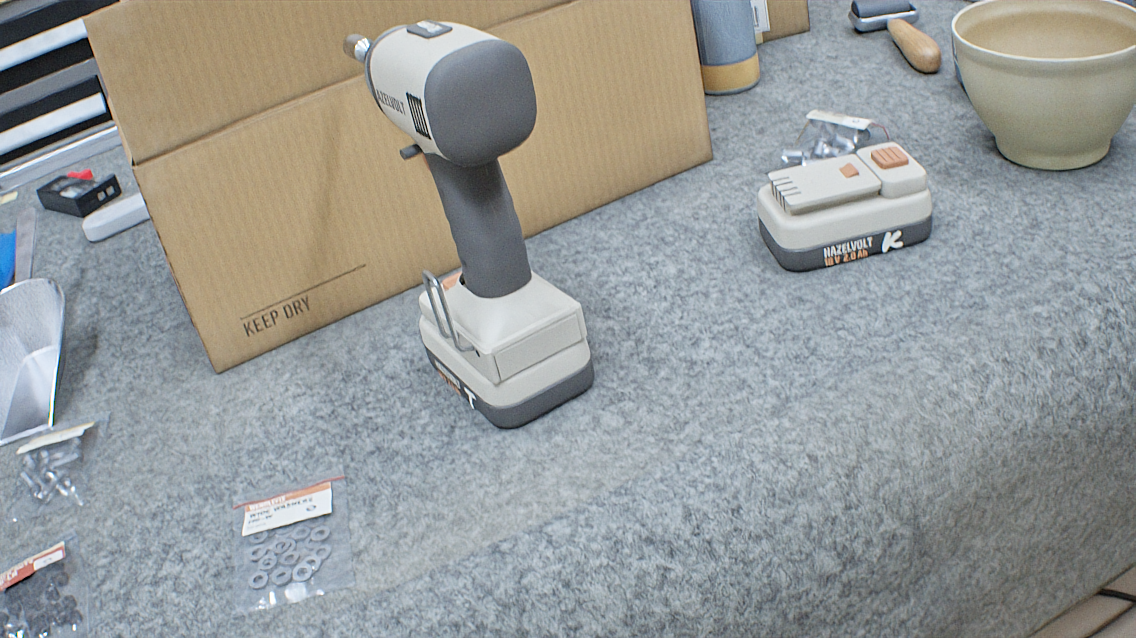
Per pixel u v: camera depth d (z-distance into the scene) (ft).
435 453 2.121
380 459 2.138
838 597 1.942
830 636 2.003
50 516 2.178
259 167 2.384
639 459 1.986
